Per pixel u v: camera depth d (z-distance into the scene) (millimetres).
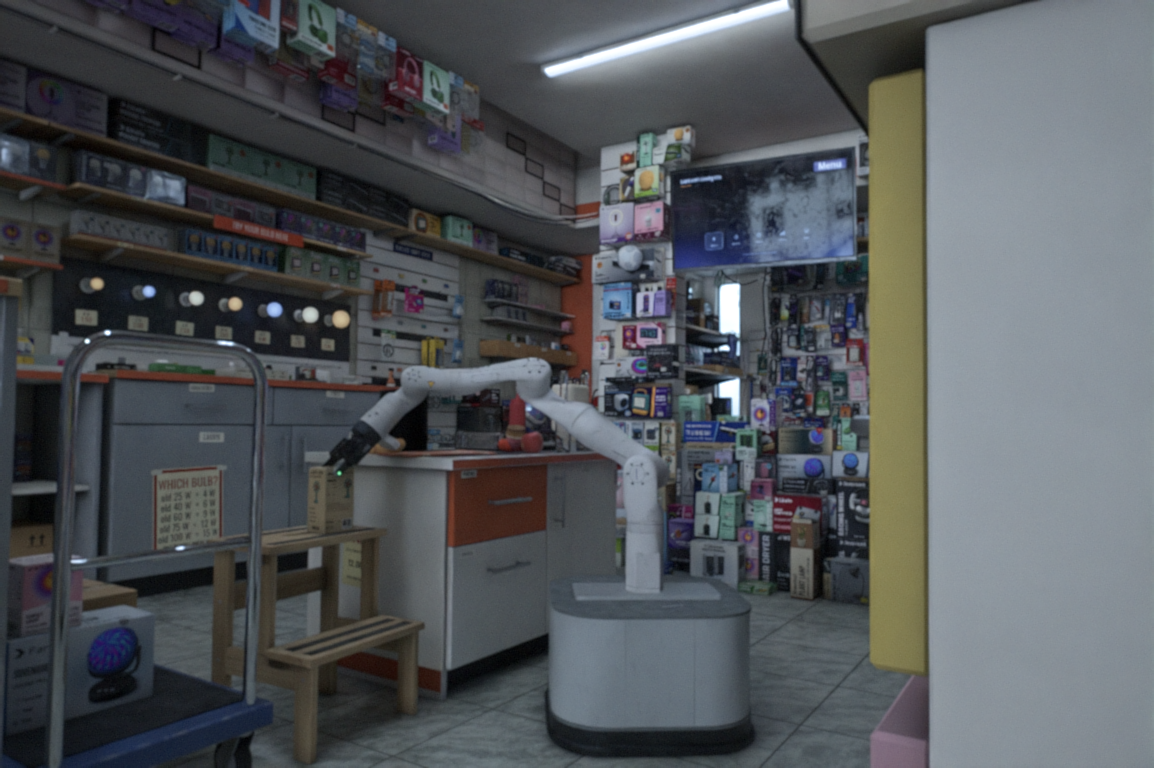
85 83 3234
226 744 1503
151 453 3092
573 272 6319
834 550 3357
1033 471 211
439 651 2006
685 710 1686
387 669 2102
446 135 4229
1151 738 195
